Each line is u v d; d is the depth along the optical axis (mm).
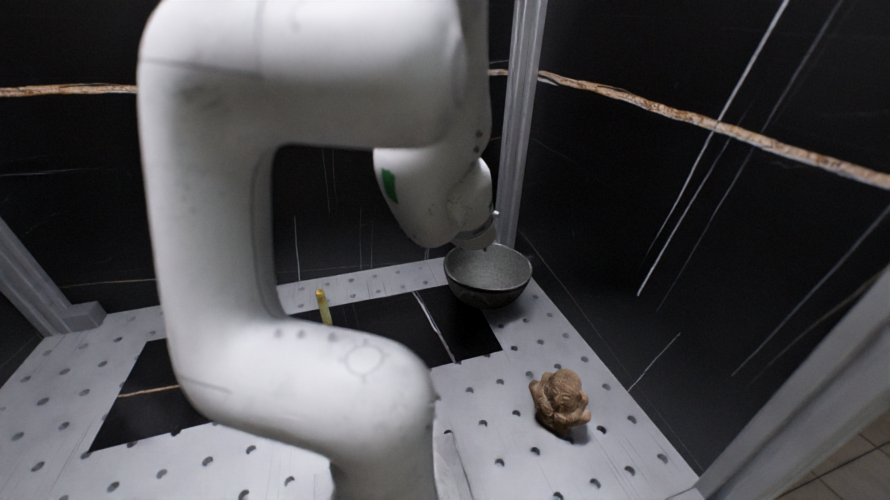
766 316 322
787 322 306
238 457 442
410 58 145
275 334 223
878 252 246
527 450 449
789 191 290
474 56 238
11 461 438
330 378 202
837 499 1046
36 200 530
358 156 634
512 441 459
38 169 511
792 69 275
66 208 547
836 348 246
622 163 457
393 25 142
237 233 217
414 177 292
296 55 152
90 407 499
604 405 502
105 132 510
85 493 408
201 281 206
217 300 213
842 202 260
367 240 734
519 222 767
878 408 249
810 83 266
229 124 183
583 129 519
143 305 670
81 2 433
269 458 441
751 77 302
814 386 262
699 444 414
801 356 300
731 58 315
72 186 534
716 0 319
